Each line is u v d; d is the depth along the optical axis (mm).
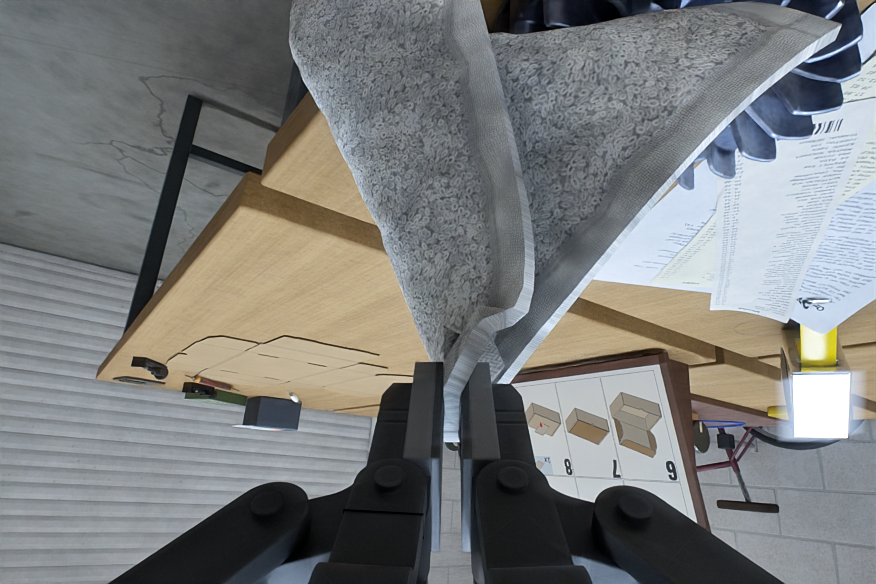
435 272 145
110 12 1261
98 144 1807
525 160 148
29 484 2634
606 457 712
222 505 3123
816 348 459
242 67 1406
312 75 181
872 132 244
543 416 796
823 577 2502
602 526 80
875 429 2481
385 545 77
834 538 2504
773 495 2751
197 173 1944
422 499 85
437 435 101
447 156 146
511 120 150
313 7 184
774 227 334
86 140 1788
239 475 3203
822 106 186
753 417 1048
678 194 307
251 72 1421
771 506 2402
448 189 144
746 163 273
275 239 410
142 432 2951
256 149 1768
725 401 966
